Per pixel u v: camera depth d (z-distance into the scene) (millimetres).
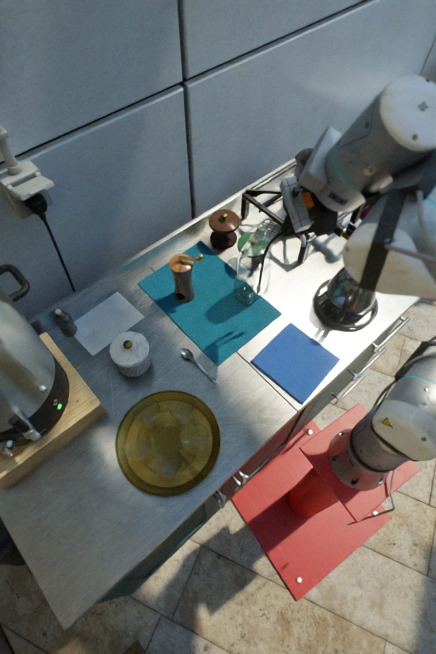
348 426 1100
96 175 976
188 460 929
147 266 1217
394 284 496
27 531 851
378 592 1530
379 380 1987
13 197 820
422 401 692
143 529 855
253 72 1103
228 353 1074
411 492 1718
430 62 1776
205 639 1453
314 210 708
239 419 983
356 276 535
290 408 999
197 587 1532
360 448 885
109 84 849
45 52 728
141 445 946
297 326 1124
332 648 1440
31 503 880
